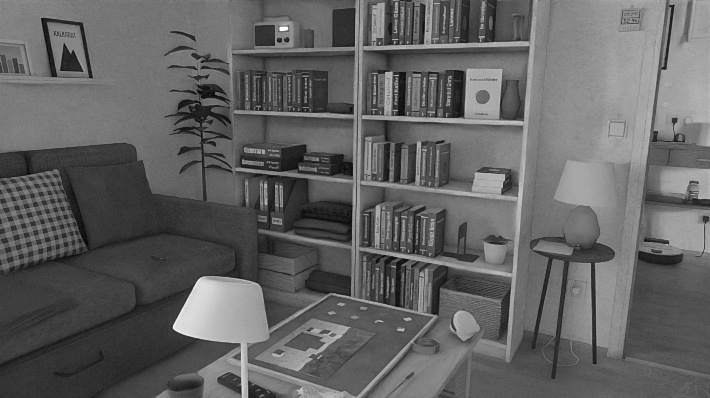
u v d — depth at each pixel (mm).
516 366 2383
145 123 3191
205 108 3080
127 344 2144
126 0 2989
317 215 2869
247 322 1058
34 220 2274
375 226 2664
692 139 3977
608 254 2198
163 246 2613
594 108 2345
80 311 1953
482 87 2352
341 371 1447
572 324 2512
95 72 2873
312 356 1526
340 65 2898
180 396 1228
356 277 2737
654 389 2213
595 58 2311
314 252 3117
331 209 2816
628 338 2677
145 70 3150
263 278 3067
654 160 3807
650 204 3890
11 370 1758
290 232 2962
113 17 2930
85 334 1994
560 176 2461
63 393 1923
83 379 1987
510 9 2337
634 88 2258
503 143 2541
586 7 2296
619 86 2284
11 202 2217
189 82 3455
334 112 2736
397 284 2697
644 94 2230
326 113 2707
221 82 3353
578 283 2491
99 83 2791
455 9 2311
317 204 2904
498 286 2636
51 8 2631
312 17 2934
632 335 2711
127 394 2116
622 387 2225
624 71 2266
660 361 2449
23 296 1890
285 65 3072
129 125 3095
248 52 2841
